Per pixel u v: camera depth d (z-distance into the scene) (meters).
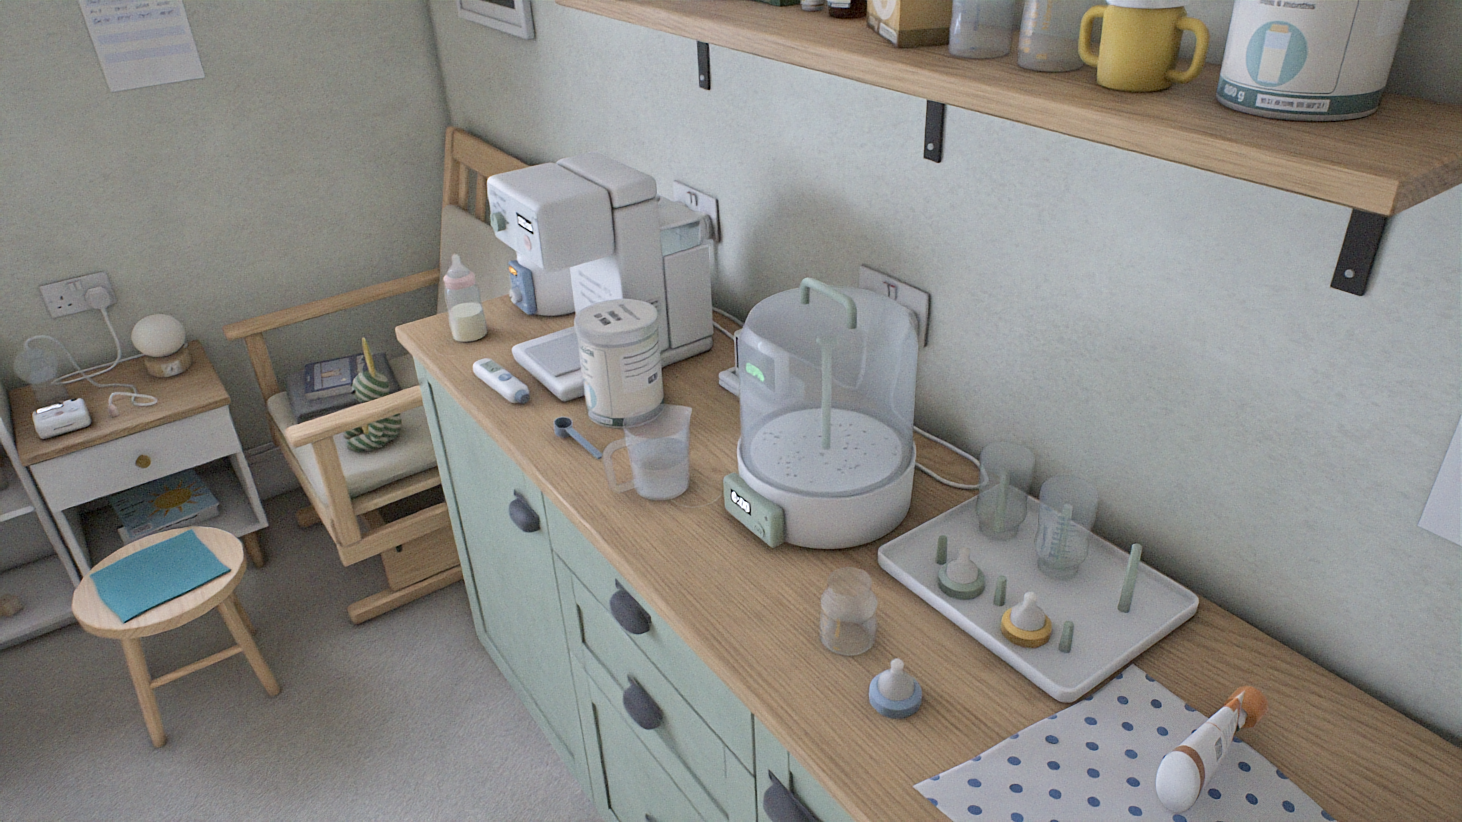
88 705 2.297
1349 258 0.933
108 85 2.349
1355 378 0.970
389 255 2.914
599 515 1.360
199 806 2.048
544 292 1.873
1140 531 1.254
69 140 2.351
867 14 1.197
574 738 1.870
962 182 1.310
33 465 2.222
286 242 2.731
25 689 2.347
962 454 1.447
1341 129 0.778
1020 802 0.947
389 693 2.294
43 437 2.250
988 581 1.207
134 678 2.107
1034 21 0.955
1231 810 0.931
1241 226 1.015
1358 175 0.702
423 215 2.925
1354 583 1.041
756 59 1.586
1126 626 1.133
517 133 2.482
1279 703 1.038
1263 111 0.810
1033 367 1.313
